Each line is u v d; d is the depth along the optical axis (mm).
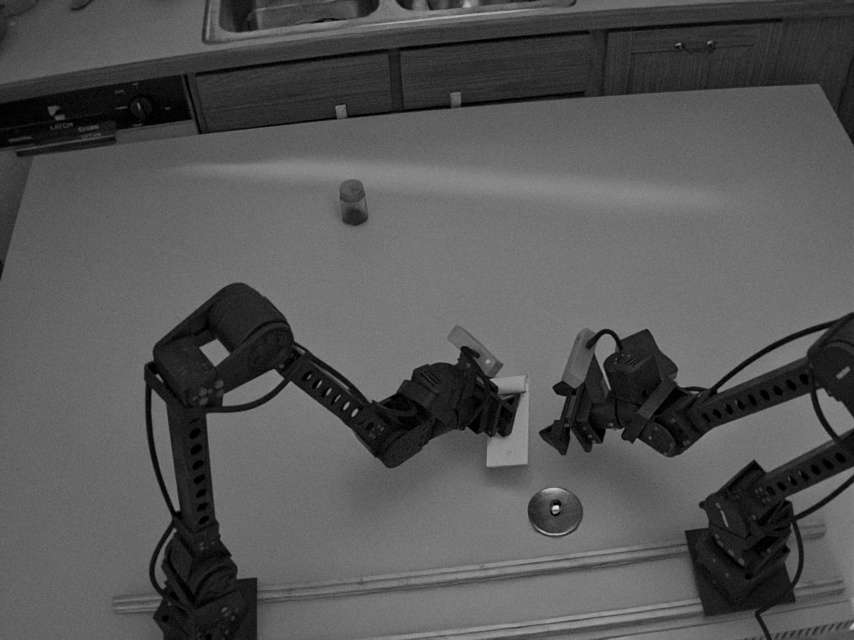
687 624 1387
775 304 1755
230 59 2026
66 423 1637
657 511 1504
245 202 1961
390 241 1879
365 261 1849
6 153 2145
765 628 1341
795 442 1572
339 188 1977
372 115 2237
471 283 1807
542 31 2076
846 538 1459
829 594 1399
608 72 2209
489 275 1818
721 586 1376
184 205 1963
